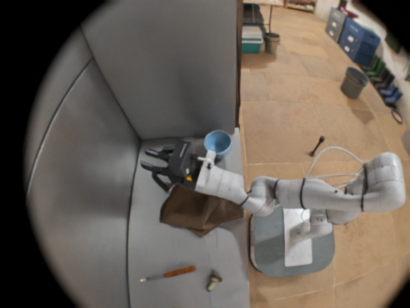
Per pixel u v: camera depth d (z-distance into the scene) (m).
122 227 0.494
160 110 0.541
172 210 0.541
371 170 0.290
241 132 1.572
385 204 0.248
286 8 3.502
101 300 0.290
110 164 0.460
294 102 1.745
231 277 0.470
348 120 1.666
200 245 0.512
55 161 0.239
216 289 0.453
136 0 0.217
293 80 1.911
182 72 0.423
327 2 2.739
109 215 0.432
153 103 0.510
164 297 0.433
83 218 0.317
